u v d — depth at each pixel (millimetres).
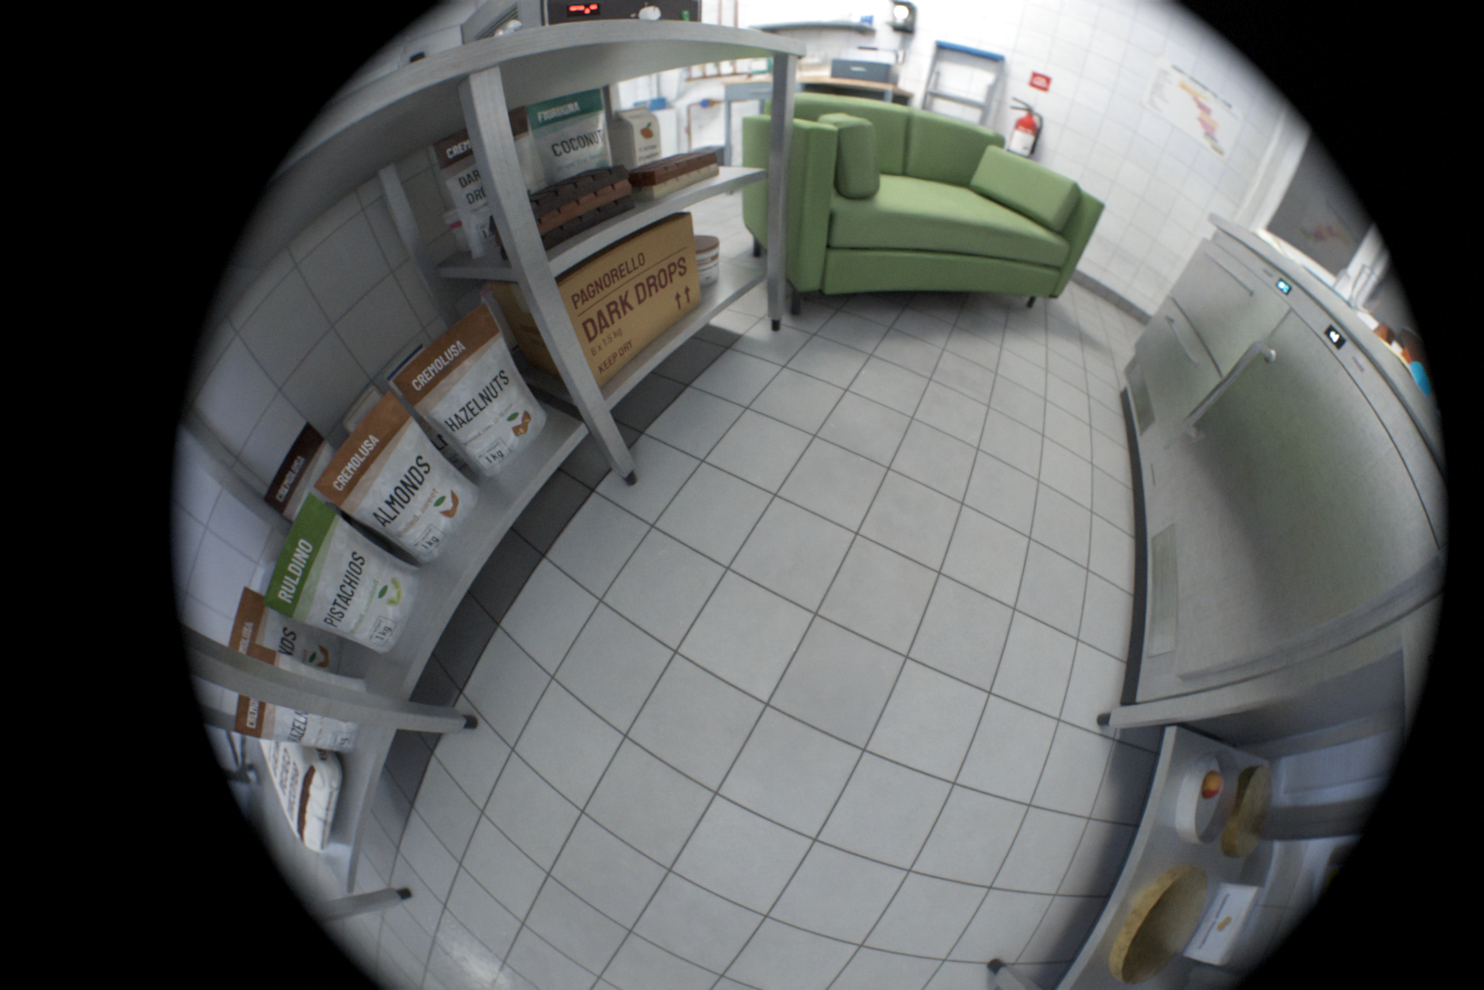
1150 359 881
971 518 860
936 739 624
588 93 370
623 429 917
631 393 981
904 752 611
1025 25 531
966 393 1073
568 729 573
